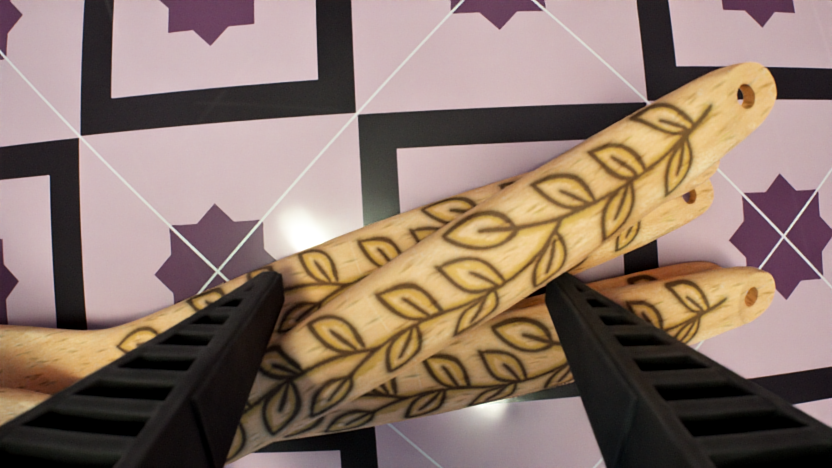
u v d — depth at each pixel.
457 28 0.160
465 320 0.108
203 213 0.157
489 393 0.127
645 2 0.161
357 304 0.108
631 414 0.074
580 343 0.097
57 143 0.156
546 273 0.107
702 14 0.162
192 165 0.157
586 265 0.147
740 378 0.075
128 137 0.156
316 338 0.108
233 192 0.157
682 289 0.128
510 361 0.124
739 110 0.105
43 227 0.155
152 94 0.157
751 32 0.162
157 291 0.156
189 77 0.157
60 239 0.155
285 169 0.158
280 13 0.158
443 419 0.158
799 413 0.065
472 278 0.106
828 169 0.162
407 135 0.159
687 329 0.128
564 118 0.160
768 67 0.162
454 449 0.157
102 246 0.156
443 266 0.106
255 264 0.157
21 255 0.155
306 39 0.158
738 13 0.162
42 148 0.156
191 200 0.157
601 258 0.146
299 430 0.125
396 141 0.159
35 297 0.155
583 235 0.105
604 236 0.107
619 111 0.160
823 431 0.061
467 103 0.159
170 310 0.136
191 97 0.157
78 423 0.066
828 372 0.161
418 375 0.123
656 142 0.103
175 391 0.071
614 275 0.160
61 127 0.156
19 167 0.155
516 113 0.160
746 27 0.162
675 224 0.147
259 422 0.111
